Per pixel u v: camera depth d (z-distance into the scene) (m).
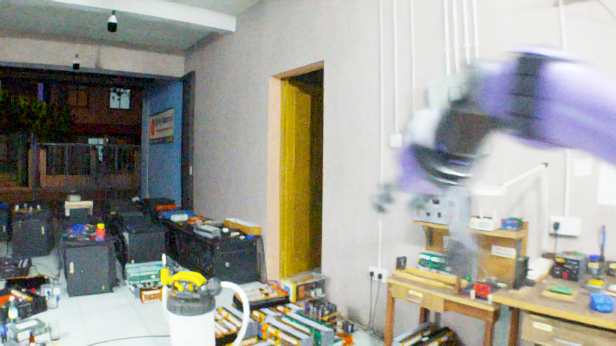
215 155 5.501
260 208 4.492
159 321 3.086
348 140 3.328
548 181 1.988
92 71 5.630
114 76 7.730
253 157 4.621
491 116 0.275
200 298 1.913
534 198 2.056
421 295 2.159
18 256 4.455
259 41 4.537
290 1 4.028
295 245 4.637
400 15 2.853
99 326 2.844
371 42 3.103
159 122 7.790
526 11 2.060
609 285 1.479
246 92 4.773
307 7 3.789
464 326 2.403
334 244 3.467
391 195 0.390
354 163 3.270
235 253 4.137
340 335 2.863
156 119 8.001
